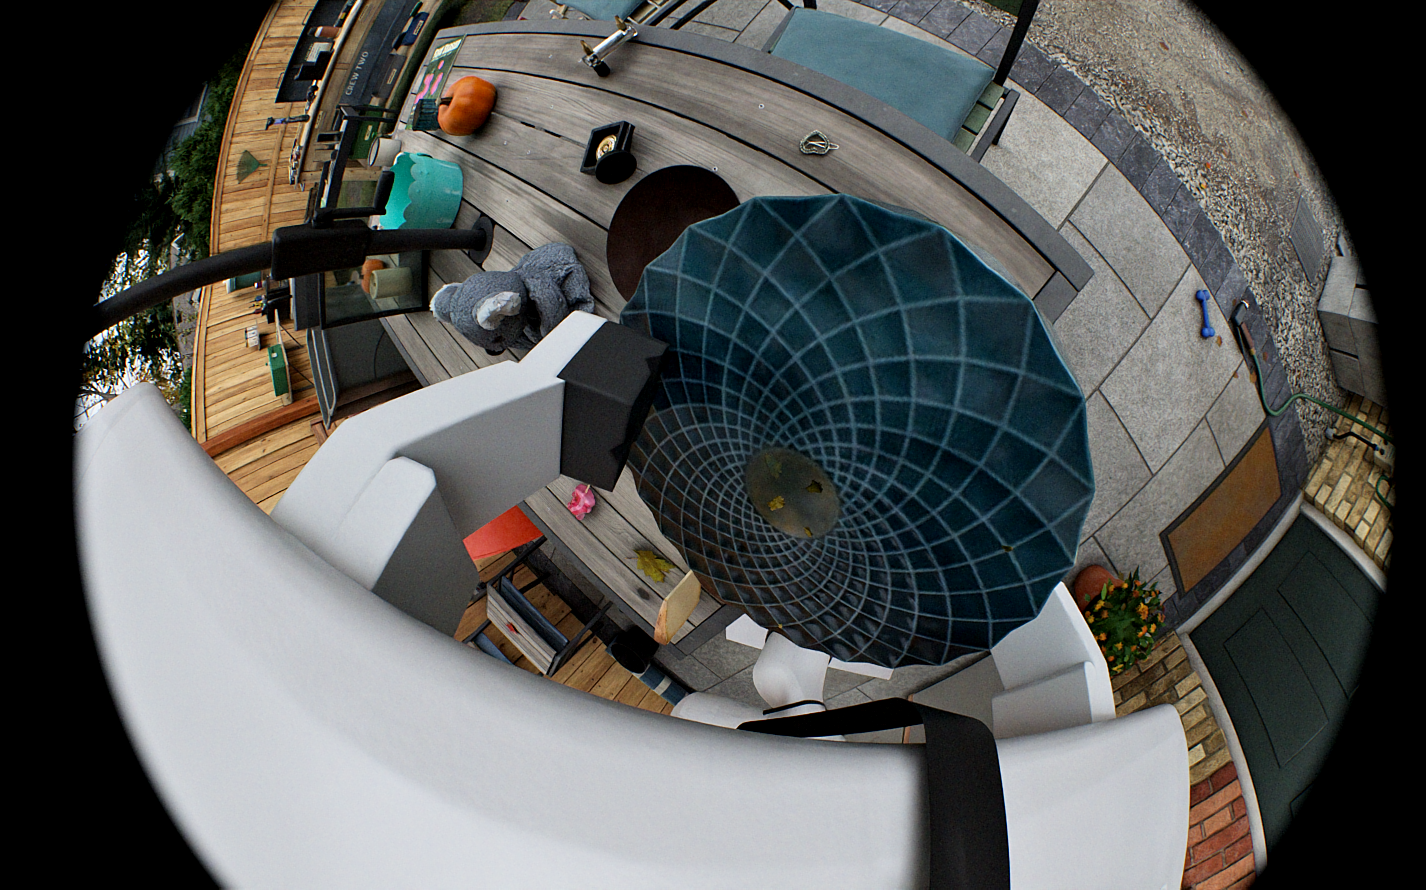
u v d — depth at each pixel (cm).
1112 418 78.1
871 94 39.3
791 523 5.7
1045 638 5.2
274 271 20.3
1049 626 5.2
